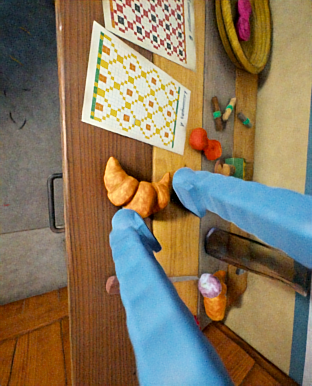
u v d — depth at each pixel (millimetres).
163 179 298
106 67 236
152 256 111
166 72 305
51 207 290
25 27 736
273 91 524
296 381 508
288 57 488
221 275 438
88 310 245
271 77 527
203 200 153
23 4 727
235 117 472
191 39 338
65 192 217
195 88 358
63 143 212
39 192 809
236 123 477
